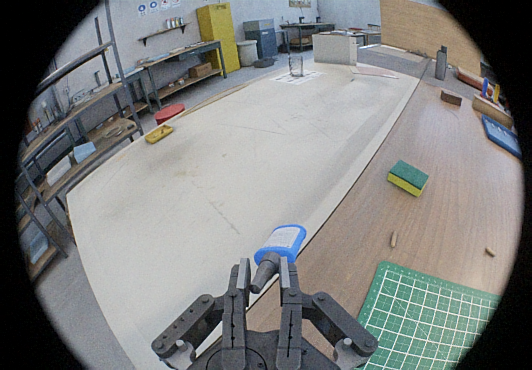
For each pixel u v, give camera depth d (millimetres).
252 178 490
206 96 3472
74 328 910
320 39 1102
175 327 115
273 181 476
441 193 394
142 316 283
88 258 367
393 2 1583
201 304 136
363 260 325
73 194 548
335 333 119
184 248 377
